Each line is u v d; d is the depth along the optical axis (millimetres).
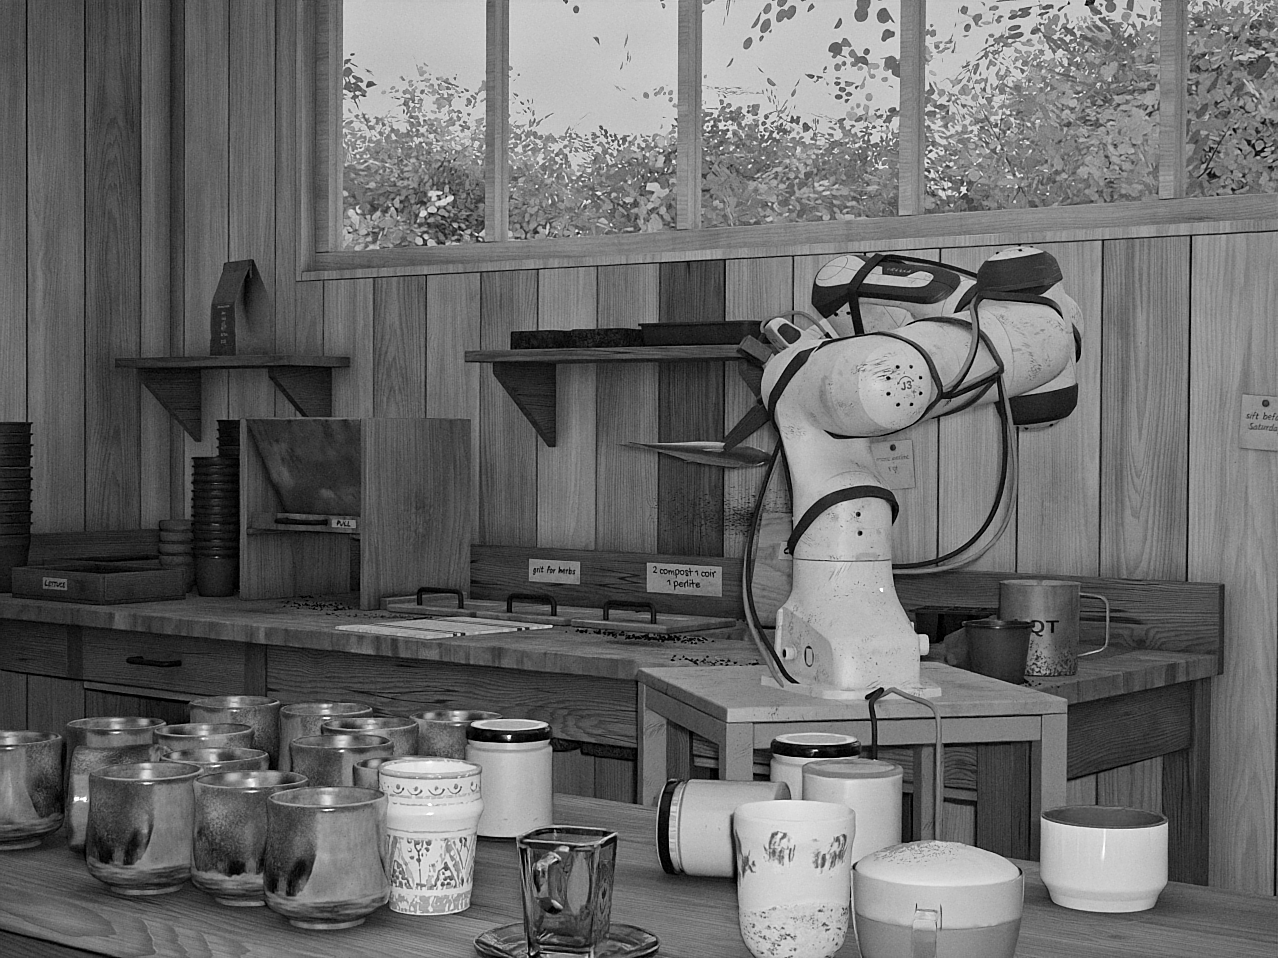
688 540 3804
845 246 3593
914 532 3521
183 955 1517
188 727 1883
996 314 2544
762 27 8123
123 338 4556
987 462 3436
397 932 1495
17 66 4342
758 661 3029
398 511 3855
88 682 3875
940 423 3488
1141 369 3272
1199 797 3146
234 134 4517
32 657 3966
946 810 3492
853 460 2498
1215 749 3209
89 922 1581
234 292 4337
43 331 4402
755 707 2280
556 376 3985
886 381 2370
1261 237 3153
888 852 1266
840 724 2303
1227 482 3191
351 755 1747
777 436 3684
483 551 4050
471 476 4120
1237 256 3176
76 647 3887
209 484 4068
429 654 3293
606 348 3691
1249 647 3174
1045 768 2358
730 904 1589
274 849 1499
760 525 3708
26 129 4366
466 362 4123
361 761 1681
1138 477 3278
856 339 2428
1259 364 3158
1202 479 3215
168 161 4638
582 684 3160
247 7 4486
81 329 4474
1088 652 2889
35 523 4397
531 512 4028
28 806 1762
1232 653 3190
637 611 3795
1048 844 1590
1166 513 3251
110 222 4525
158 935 1533
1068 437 3348
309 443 3915
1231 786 3194
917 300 2879
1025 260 2644
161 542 4594
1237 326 3177
